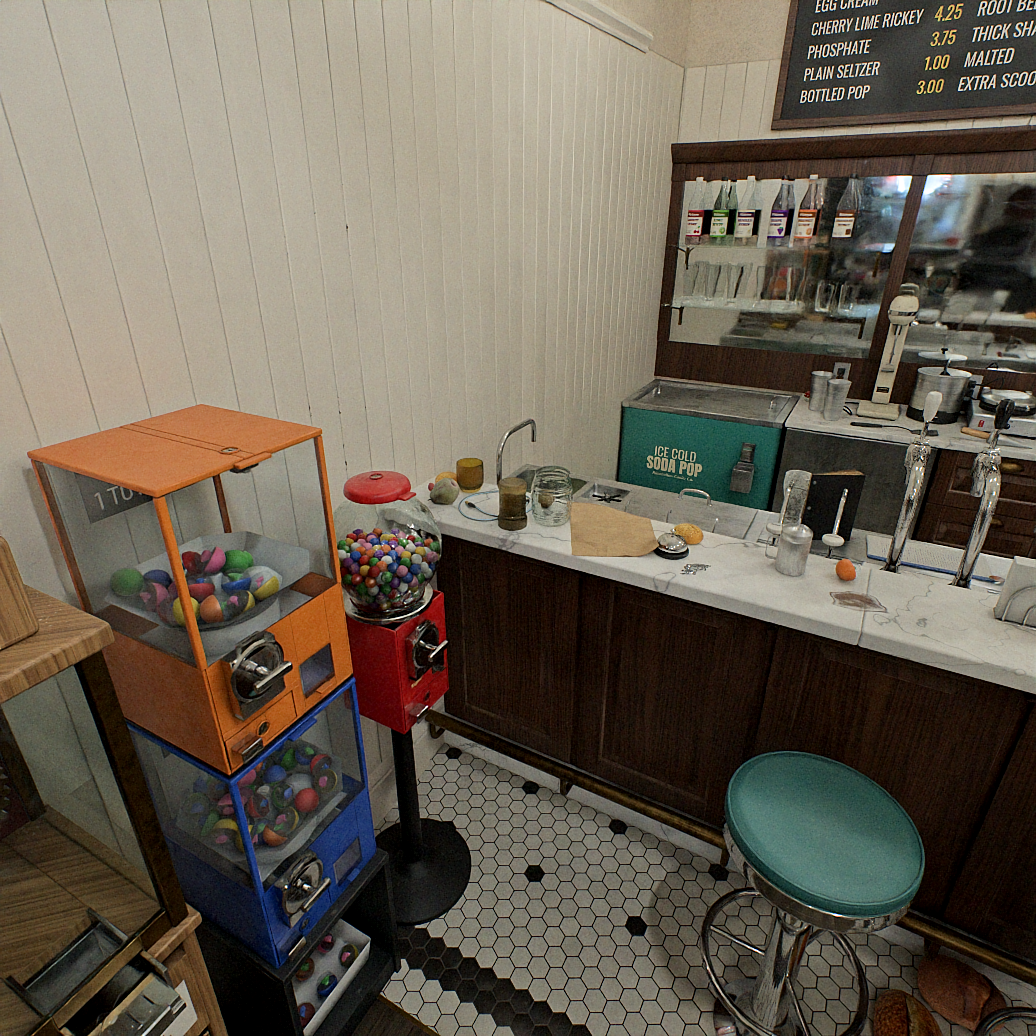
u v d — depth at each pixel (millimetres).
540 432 2610
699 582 1449
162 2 1062
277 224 1334
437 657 1590
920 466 1494
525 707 2149
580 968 1736
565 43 2153
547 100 2129
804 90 2919
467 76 1755
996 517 2730
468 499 1855
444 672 1690
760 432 3063
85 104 998
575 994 1680
